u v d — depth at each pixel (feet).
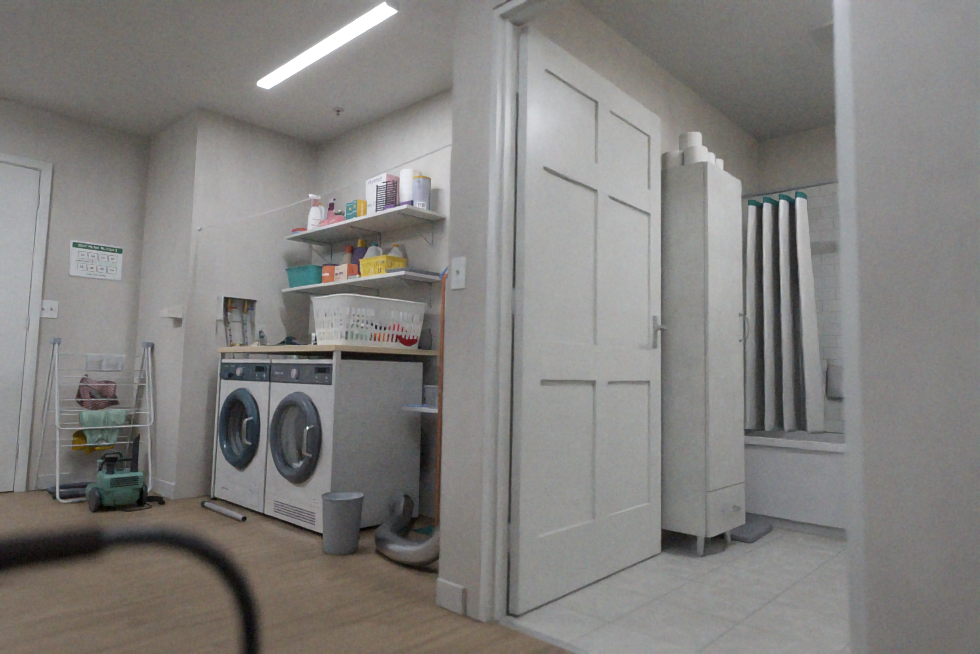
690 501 9.236
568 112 7.962
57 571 7.926
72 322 13.604
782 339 11.421
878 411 4.309
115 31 10.148
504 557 6.846
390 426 10.665
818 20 9.396
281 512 10.620
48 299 13.302
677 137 11.251
